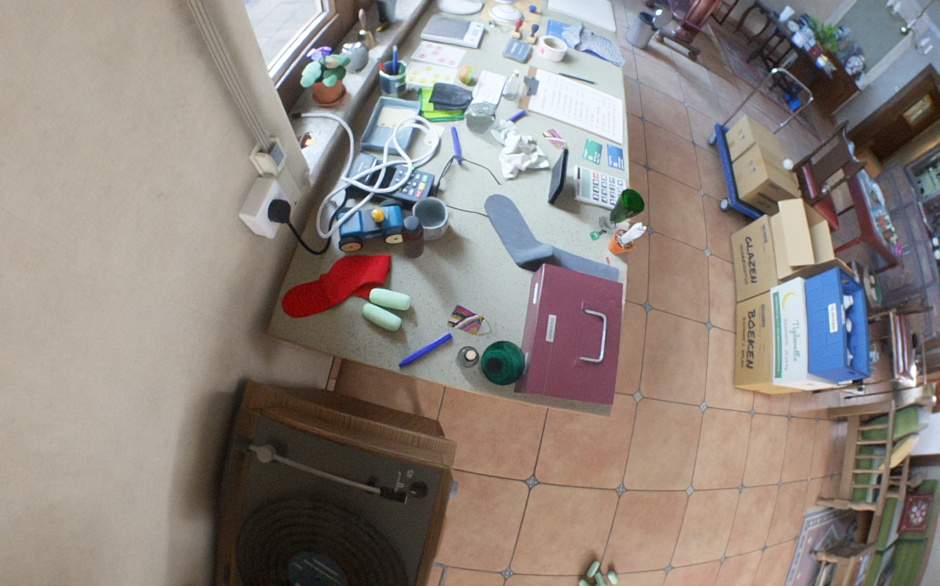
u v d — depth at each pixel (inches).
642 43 89.34
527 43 38.91
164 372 14.26
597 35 42.78
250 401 22.64
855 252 85.73
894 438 38.48
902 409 39.39
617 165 34.81
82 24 4.14
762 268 59.91
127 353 11.24
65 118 5.33
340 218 26.64
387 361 26.18
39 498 4.50
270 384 29.15
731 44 112.34
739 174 68.27
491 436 53.07
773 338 52.66
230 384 21.89
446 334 26.94
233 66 12.79
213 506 19.43
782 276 53.91
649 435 55.90
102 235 8.83
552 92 36.79
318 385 44.40
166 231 12.94
